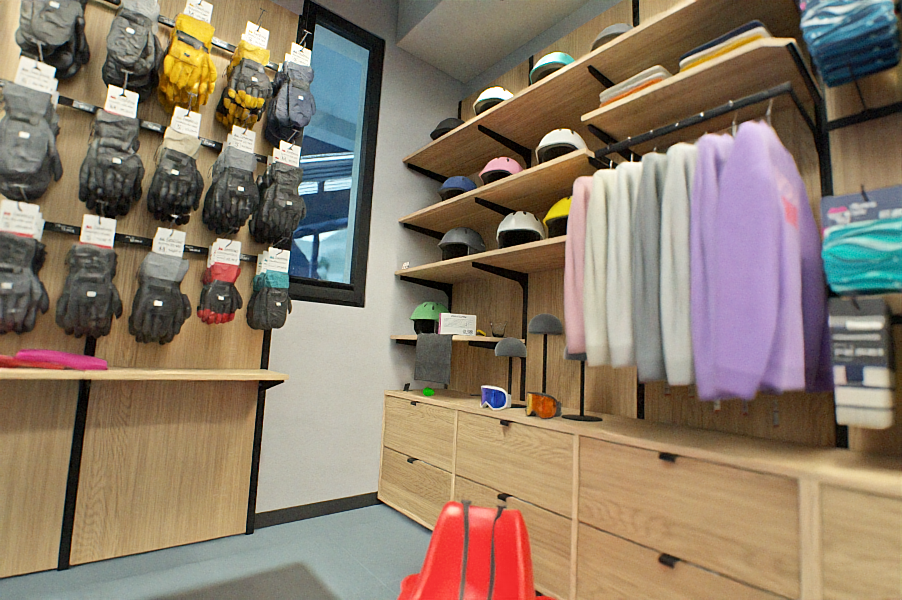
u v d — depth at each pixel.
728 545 1.030
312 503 2.039
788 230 1.040
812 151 1.321
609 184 1.273
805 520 0.919
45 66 1.311
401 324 2.435
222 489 1.766
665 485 1.163
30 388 1.412
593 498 1.322
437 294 2.612
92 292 1.333
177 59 1.525
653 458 1.197
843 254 0.996
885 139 1.187
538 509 1.475
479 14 2.267
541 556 1.442
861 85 1.241
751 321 0.867
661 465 1.178
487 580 1.216
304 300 2.100
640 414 1.652
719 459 1.066
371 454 2.262
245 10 1.947
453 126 2.340
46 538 1.408
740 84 1.274
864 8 0.998
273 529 1.882
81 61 1.487
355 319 2.256
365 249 2.332
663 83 1.310
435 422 1.966
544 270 2.088
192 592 0.622
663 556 1.134
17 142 1.239
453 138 2.190
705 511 1.079
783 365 0.895
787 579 0.932
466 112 2.743
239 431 1.824
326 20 2.261
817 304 1.144
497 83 2.541
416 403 2.096
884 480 0.852
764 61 1.168
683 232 1.034
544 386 1.743
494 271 2.049
